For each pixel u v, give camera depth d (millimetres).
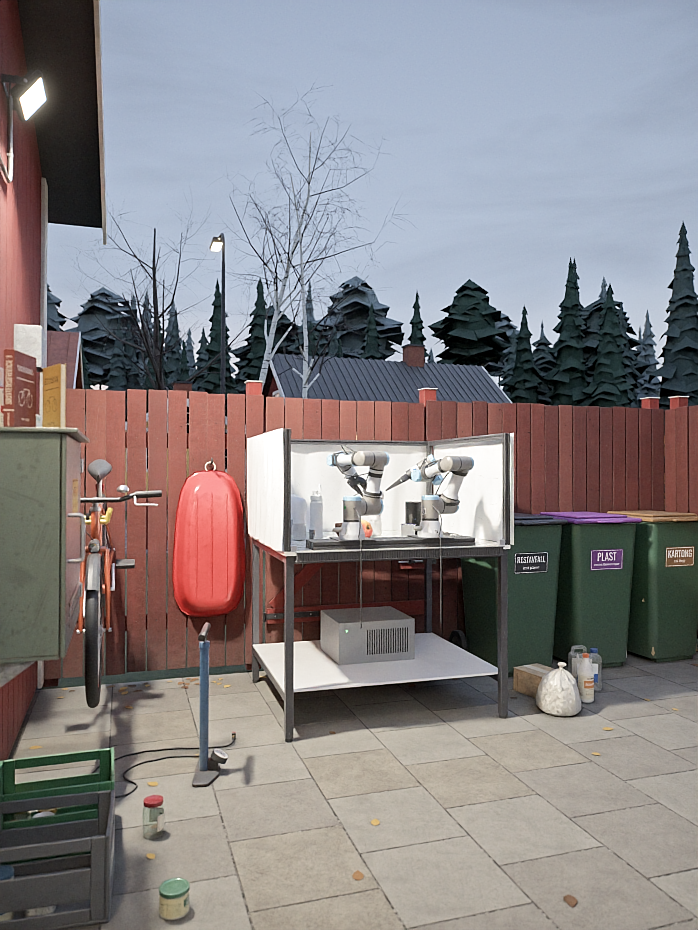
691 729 3433
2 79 2690
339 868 2221
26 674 3498
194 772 2934
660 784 2826
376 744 3236
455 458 3475
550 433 5089
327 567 4573
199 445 4335
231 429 4396
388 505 4492
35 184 3727
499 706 3592
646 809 2615
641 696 3938
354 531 3384
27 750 3158
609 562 4479
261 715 3625
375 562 4673
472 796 2717
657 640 4612
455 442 4145
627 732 3391
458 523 4209
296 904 2038
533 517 4364
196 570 4181
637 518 4520
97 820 2217
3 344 2775
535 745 3227
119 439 4194
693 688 4088
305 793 2740
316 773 2922
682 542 4648
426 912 1999
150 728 3433
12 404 1980
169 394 4286
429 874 2188
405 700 3868
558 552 4373
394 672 3599
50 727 3444
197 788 2782
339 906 2026
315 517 3953
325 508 4378
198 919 1966
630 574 4530
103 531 3578
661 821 2525
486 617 4397
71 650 4099
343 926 1937
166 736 3330
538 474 5054
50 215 4327
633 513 4790
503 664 3581
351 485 3810
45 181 3988
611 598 4494
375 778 2876
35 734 3351
